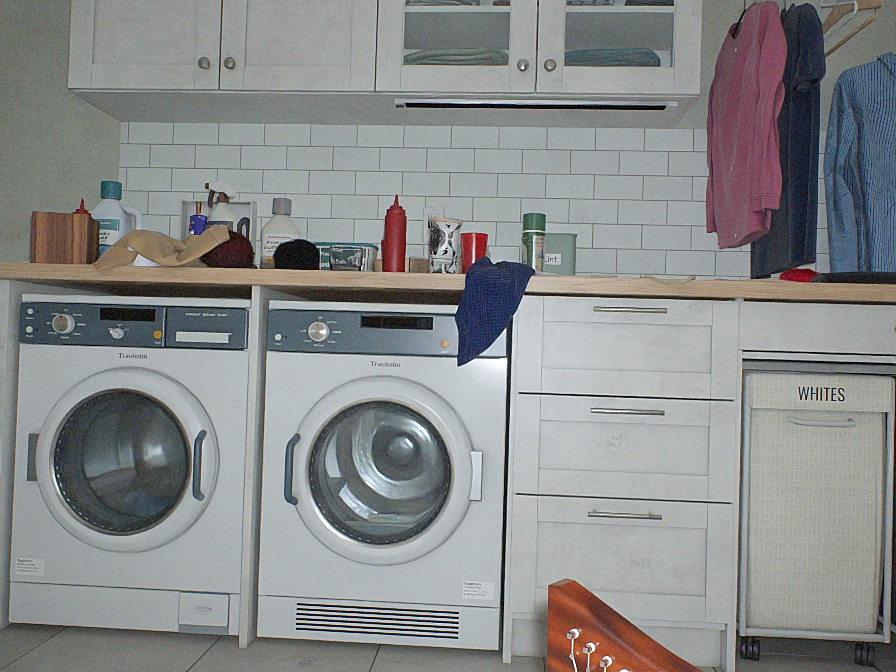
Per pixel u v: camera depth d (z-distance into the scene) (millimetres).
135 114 2461
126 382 1889
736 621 1900
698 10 2116
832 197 2307
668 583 1814
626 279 1786
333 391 1875
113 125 2562
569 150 2452
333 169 2501
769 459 1864
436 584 1874
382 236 2486
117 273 1868
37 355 1954
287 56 2198
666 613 1806
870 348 1788
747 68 2064
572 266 2242
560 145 2454
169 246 1948
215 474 1924
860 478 1854
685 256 2420
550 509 1829
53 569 1939
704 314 1815
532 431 1836
